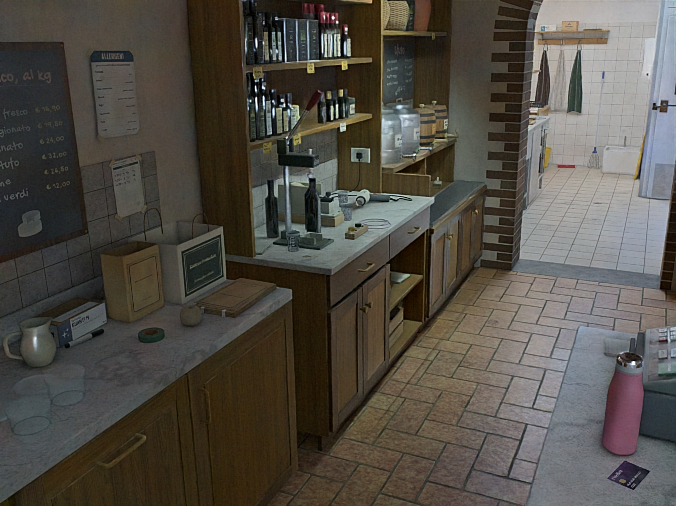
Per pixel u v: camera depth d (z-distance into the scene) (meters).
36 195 2.105
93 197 2.343
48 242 2.169
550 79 9.696
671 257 4.859
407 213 3.595
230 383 2.197
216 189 2.864
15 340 2.095
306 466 2.943
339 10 3.864
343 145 4.089
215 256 2.525
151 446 1.858
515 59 4.936
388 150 4.102
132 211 2.526
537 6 4.974
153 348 2.036
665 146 7.533
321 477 2.870
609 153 9.170
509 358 3.916
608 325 4.348
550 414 3.324
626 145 9.510
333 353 2.883
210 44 2.680
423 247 4.010
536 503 1.300
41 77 2.071
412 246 4.038
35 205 2.105
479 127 5.190
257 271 2.907
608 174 9.200
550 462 1.425
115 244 2.468
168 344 2.062
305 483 2.833
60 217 2.202
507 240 5.340
